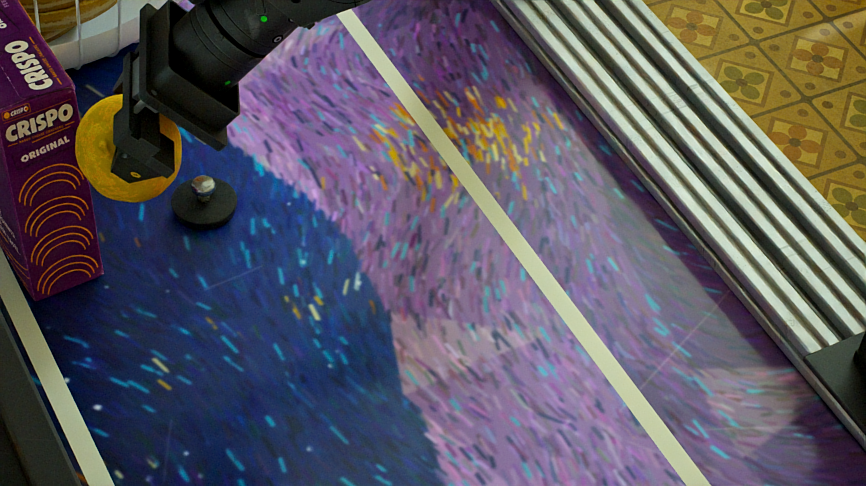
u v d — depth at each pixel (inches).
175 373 51.92
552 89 61.81
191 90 43.39
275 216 56.66
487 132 60.05
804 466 50.95
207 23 43.28
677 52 61.85
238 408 51.16
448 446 50.67
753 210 56.52
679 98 60.10
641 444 51.14
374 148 59.16
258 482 49.39
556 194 58.16
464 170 58.67
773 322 54.14
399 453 50.39
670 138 59.70
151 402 51.12
